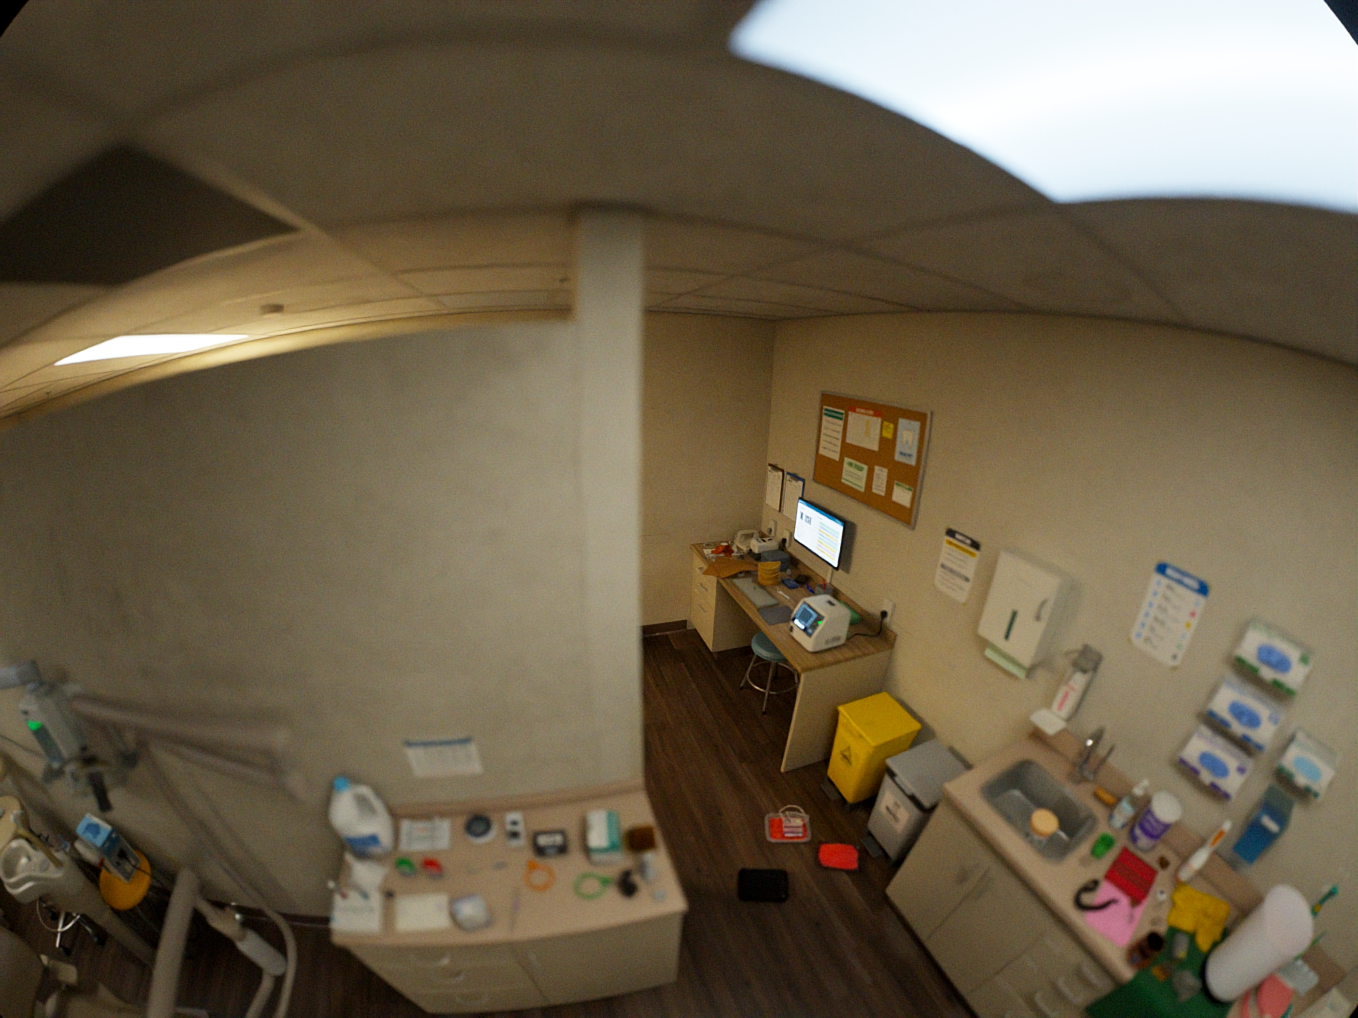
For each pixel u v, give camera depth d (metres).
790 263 1.302
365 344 0.769
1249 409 0.648
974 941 1.048
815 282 1.579
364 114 0.343
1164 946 0.445
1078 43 0.155
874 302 1.872
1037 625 1.375
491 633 1.055
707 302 2.408
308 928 1.189
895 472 2.223
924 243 0.882
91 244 0.287
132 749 0.774
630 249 0.867
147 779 0.815
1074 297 0.978
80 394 1.605
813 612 2.290
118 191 0.224
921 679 2.120
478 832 1.117
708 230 1.002
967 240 0.787
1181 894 0.585
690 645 3.632
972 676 1.802
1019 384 1.480
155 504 0.678
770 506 3.562
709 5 0.240
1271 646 0.563
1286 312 0.351
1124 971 0.488
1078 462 1.279
